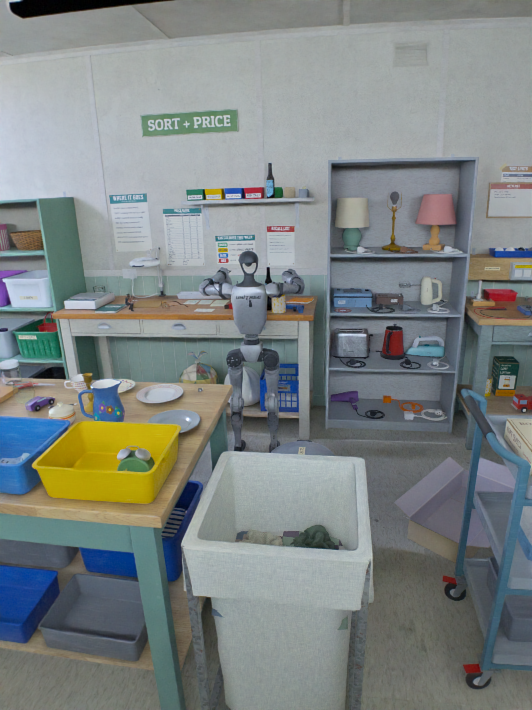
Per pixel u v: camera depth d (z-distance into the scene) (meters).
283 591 1.210
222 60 3.139
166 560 1.836
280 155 3.287
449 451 3.132
